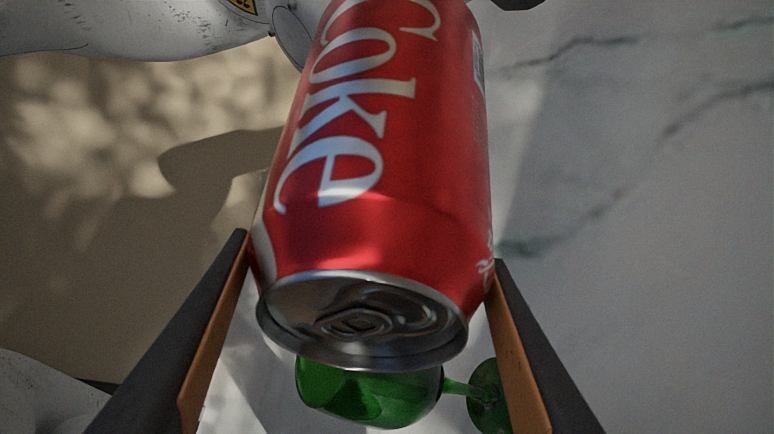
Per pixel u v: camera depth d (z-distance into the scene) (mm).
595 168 459
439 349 126
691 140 400
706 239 366
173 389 81
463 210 107
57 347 780
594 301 415
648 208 408
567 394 92
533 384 95
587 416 88
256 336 828
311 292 108
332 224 99
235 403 803
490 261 113
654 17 467
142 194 848
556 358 101
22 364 383
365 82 122
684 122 410
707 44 417
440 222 101
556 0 574
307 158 110
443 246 102
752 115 371
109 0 293
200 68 897
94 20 274
